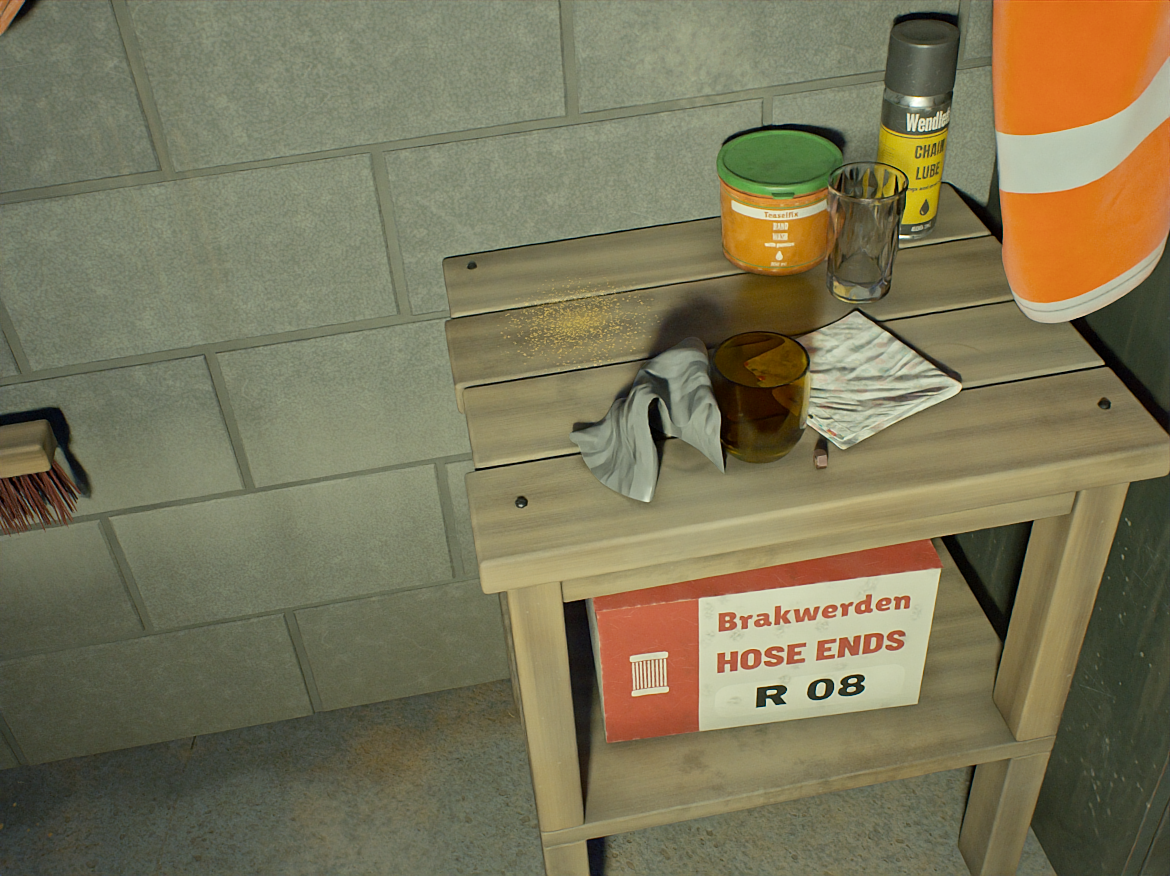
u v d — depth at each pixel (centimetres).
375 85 116.5
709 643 120.8
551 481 99.9
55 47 109.5
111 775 164.0
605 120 122.9
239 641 158.4
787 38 120.5
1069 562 109.2
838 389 105.6
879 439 101.0
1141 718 118.5
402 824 155.0
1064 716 134.6
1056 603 112.4
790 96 124.5
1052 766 139.5
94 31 109.3
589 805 123.3
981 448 99.2
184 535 146.2
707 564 102.3
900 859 146.4
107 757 166.4
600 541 94.2
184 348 131.1
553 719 110.6
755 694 126.5
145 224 121.2
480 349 114.9
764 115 125.7
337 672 165.0
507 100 119.6
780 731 128.5
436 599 159.7
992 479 96.8
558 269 124.8
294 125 117.5
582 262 125.5
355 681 166.7
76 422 133.9
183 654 158.1
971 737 126.2
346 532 150.1
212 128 116.3
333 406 138.3
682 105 123.6
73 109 113.2
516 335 116.3
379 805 157.4
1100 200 93.3
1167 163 93.6
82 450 136.2
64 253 121.6
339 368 135.3
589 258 126.0
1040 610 115.0
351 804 157.9
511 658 138.9
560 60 118.0
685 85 121.7
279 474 142.9
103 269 123.4
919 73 113.6
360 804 157.8
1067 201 93.2
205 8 109.5
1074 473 97.9
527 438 104.3
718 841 150.0
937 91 114.7
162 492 141.6
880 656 124.7
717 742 128.0
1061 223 94.9
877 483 96.9
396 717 168.1
